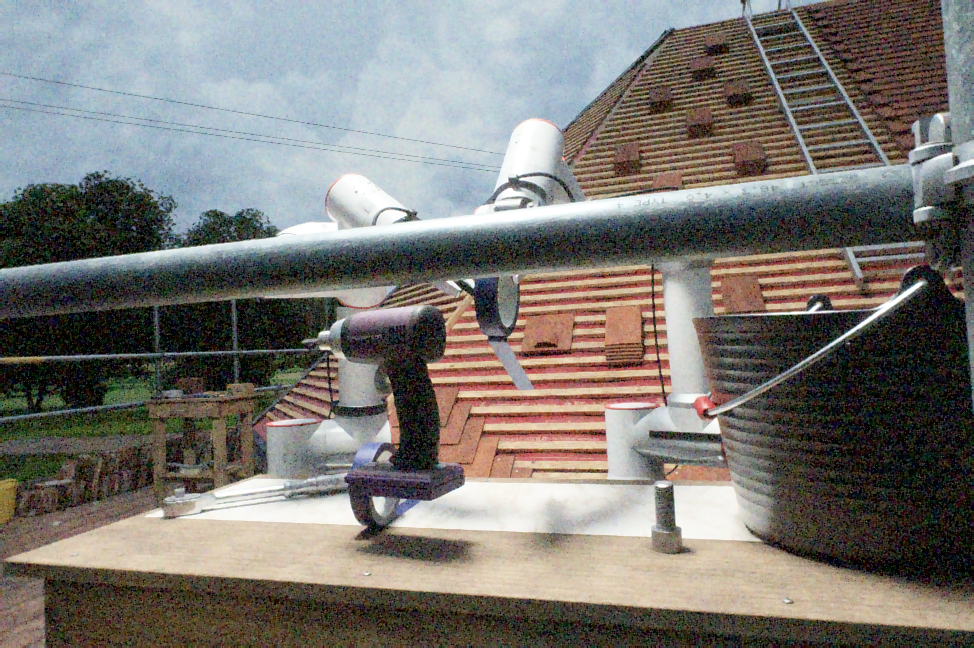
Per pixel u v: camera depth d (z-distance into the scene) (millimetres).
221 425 4138
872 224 371
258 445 4625
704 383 1173
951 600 465
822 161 3690
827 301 796
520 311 3307
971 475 494
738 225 389
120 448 5254
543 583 538
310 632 586
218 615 617
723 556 582
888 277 2878
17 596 2755
